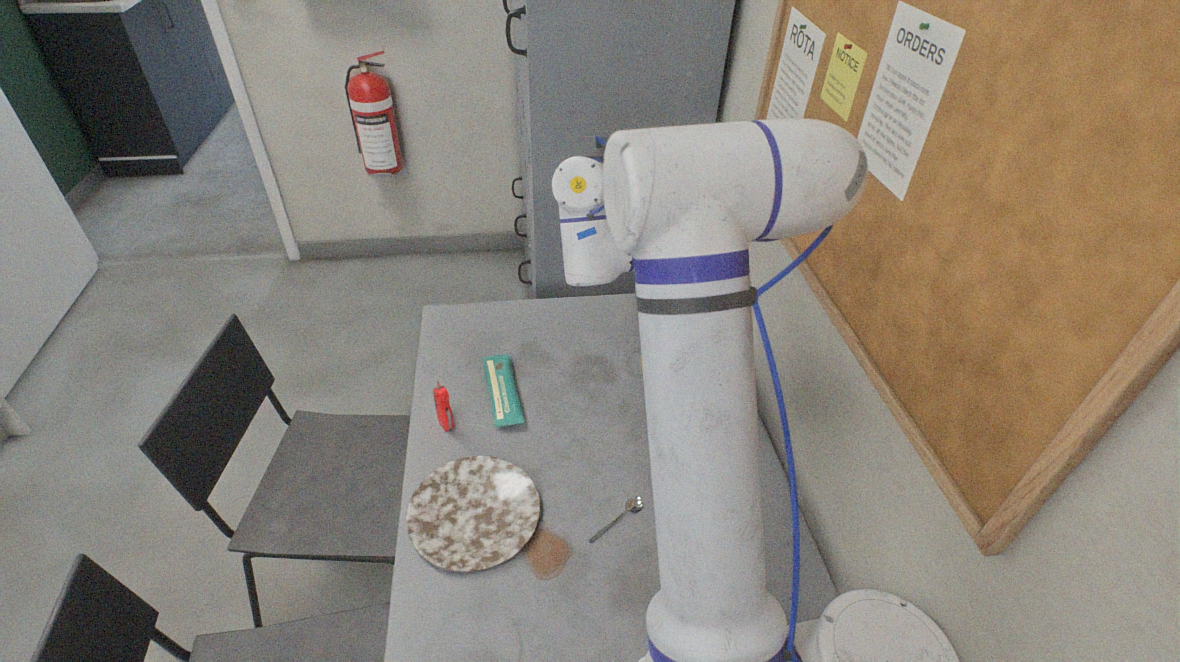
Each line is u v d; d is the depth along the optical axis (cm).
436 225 302.8
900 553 92.0
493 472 123.5
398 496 152.8
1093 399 57.0
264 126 263.1
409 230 302.9
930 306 79.7
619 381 144.3
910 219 82.6
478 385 142.6
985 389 71.2
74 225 281.6
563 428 133.6
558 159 155.7
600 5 133.9
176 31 366.6
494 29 248.8
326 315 274.0
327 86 255.6
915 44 79.2
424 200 293.5
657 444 66.2
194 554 189.2
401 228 301.7
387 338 263.4
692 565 65.9
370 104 245.2
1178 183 49.4
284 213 288.2
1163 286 51.0
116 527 195.6
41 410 230.8
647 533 115.2
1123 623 57.8
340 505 151.4
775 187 60.0
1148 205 51.8
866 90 90.7
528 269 252.7
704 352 61.3
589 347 152.8
